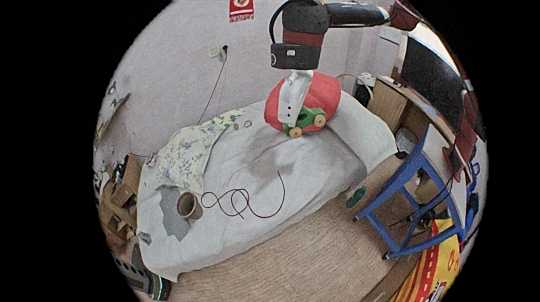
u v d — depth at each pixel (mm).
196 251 393
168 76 493
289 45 174
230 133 785
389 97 906
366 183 1082
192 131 628
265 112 816
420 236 588
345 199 1000
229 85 862
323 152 688
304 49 186
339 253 760
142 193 492
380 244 759
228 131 797
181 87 628
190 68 576
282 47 176
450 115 422
